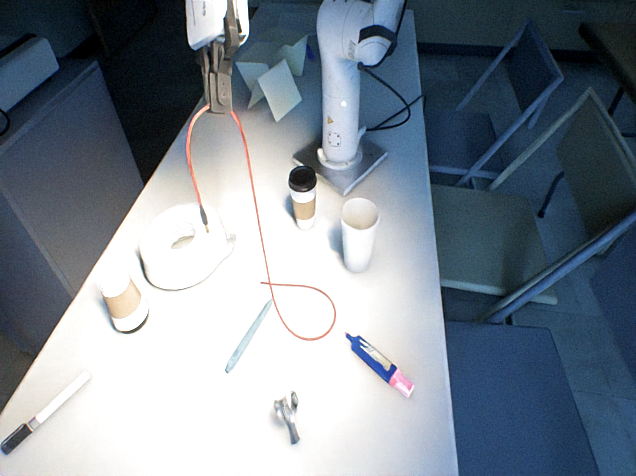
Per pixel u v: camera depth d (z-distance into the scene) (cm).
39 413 57.1
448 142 154.3
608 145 96.3
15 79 102.2
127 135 246.6
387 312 69.4
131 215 86.4
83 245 123.9
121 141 139.4
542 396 88.8
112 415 58.3
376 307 70.1
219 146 103.2
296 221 84.5
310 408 58.6
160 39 345.3
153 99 276.0
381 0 69.9
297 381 61.3
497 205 130.3
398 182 92.7
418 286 73.0
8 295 125.4
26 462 54.3
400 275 74.7
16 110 104.2
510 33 294.6
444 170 144.7
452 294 165.1
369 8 71.9
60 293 119.8
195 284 73.9
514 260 114.8
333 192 90.6
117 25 325.5
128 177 144.9
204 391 60.5
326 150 94.2
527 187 209.5
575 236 185.9
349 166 93.6
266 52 114.2
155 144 239.8
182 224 77.7
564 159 114.9
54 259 112.6
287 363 63.3
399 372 60.0
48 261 110.4
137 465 53.8
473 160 146.5
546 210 197.8
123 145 140.7
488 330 99.9
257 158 99.5
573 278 169.8
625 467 122.0
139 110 266.4
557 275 89.9
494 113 258.6
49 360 64.1
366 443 55.3
